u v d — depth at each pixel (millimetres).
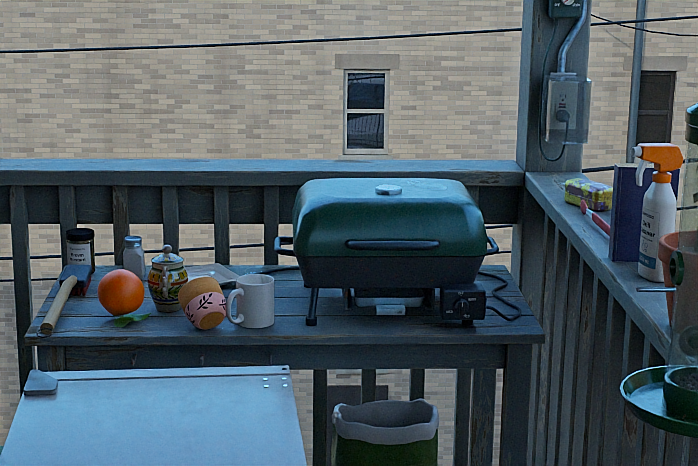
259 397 2294
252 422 2187
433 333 2683
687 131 1106
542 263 3081
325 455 3337
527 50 3105
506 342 2684
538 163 3132
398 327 2716
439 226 2673
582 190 2773
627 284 2247
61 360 2677
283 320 2751
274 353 2707
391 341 2671
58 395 2291
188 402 2268
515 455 2783
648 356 2187
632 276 2294
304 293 2934
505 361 2740
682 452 2001
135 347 2688
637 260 2381
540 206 3161
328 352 2712
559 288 2937
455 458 3357
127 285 2695
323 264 2682
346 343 2668
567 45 3035
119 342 2643
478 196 3180
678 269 1125
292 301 2876
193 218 3196
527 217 3166
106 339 2640
